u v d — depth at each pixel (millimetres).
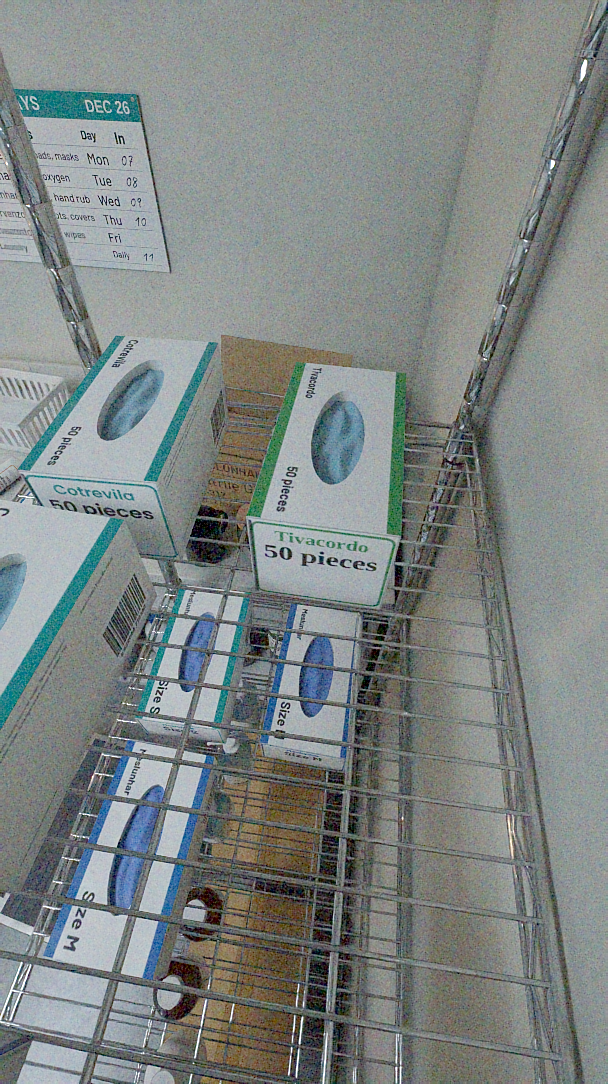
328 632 713
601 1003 206
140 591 328
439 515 602
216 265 1031
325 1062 209
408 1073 490
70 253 1045
